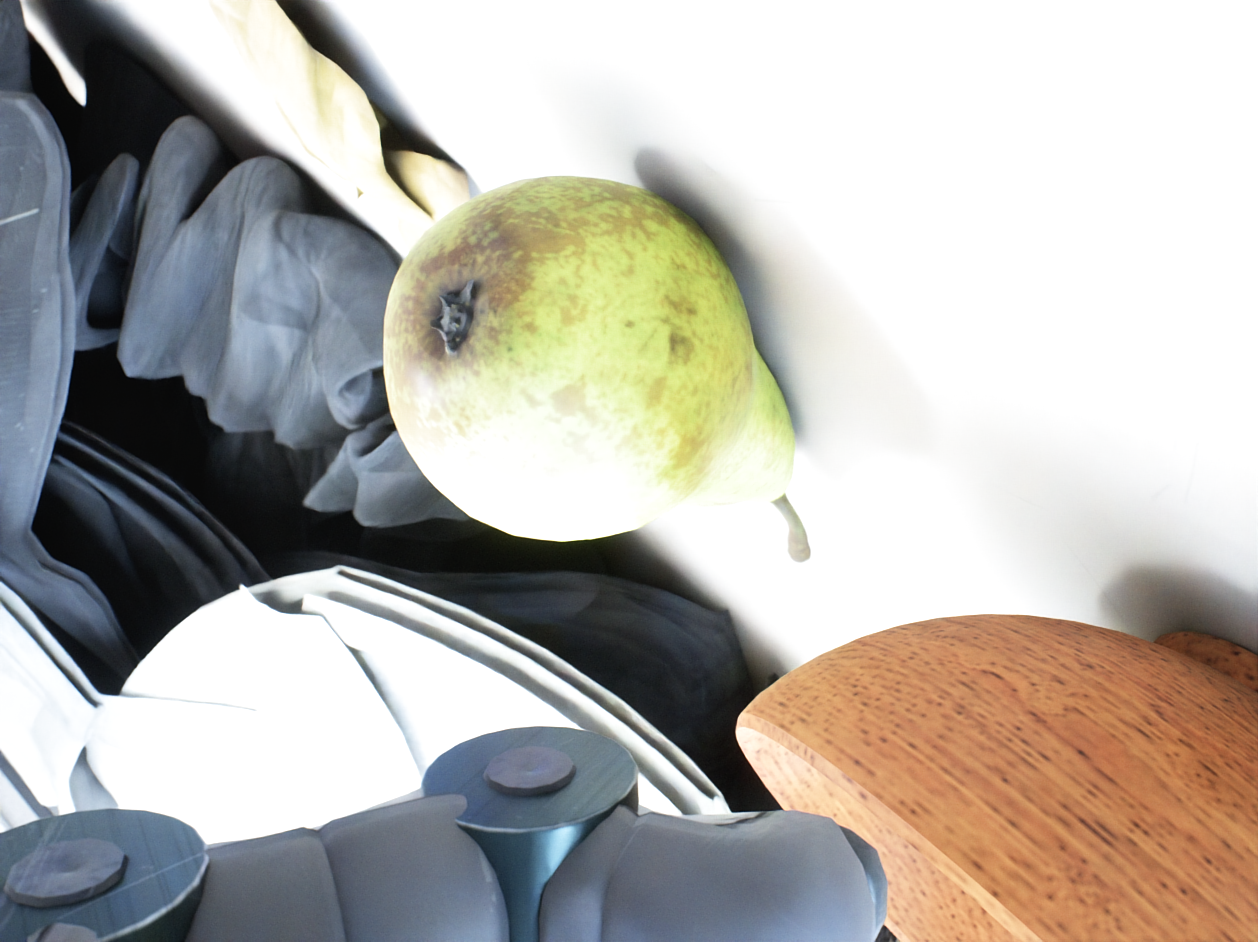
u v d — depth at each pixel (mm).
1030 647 201
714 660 572
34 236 529
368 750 534
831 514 336
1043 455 223
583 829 105
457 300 231
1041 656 198
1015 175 172
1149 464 199
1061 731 184
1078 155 159
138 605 613
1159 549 216
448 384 229
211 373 563
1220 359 167
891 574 335
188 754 567
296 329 529
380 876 101
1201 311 163
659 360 234
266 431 591
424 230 404
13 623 523
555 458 231
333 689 526
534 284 227
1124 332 179
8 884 95
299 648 521
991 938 273
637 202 246
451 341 228
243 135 581
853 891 103
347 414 515
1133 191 156
